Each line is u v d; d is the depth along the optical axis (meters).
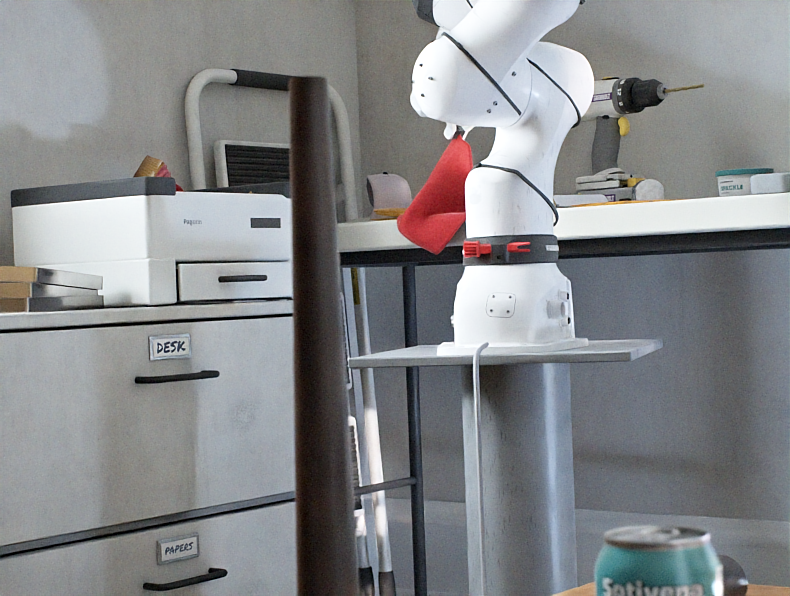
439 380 3.325
